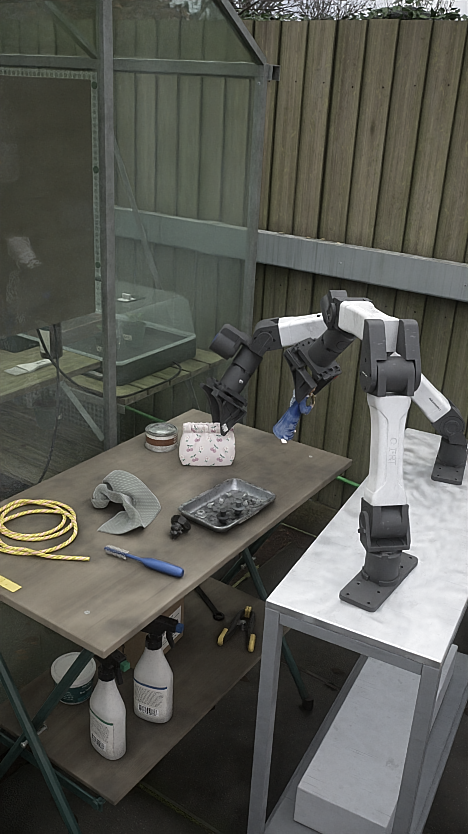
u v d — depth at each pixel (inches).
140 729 66.68
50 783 60.61
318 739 74.28
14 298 65.28
